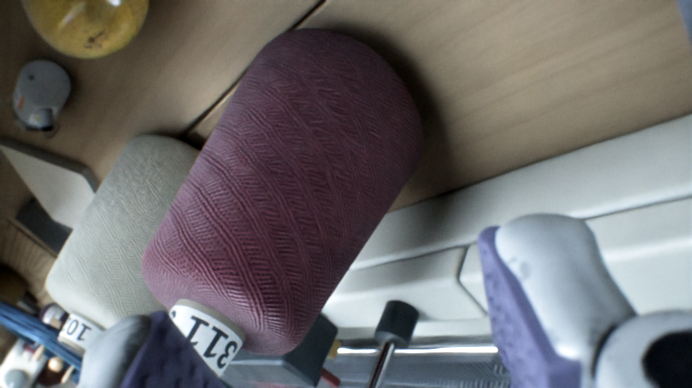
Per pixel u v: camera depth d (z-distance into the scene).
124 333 0.064
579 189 0.202
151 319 0.067
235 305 0.166
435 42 0.210
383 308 0.279
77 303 0.288
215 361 0.174
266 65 0.206
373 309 0.285
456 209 0.261
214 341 0.173
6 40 0.336
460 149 0.255
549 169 0.225
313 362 0.312
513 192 0.234
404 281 0.253
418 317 0.265
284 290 0.170
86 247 0.294
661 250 0.156
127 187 0.312
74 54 0.232
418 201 0.304
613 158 0.198
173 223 0.174
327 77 0.196
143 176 0.315
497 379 0.341
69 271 0.287
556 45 0.187
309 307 0.184
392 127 0.210
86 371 0.061
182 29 0.262
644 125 0.198
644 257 0.162
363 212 0.201
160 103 0.328
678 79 0.174
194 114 0.324
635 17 0.163
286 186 0.176
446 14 0.197
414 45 0.216
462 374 0.359
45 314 1.155
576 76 0.195
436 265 0.241
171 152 0.324
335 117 0.192
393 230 0.298
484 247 0.057
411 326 0.257
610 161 0.198
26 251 0.892
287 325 0.176
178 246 0.165
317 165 0.184
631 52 0.174
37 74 0.321
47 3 0.206
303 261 0.176
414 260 0.259
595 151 0.209
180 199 0.182
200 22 0.253
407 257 0.271
